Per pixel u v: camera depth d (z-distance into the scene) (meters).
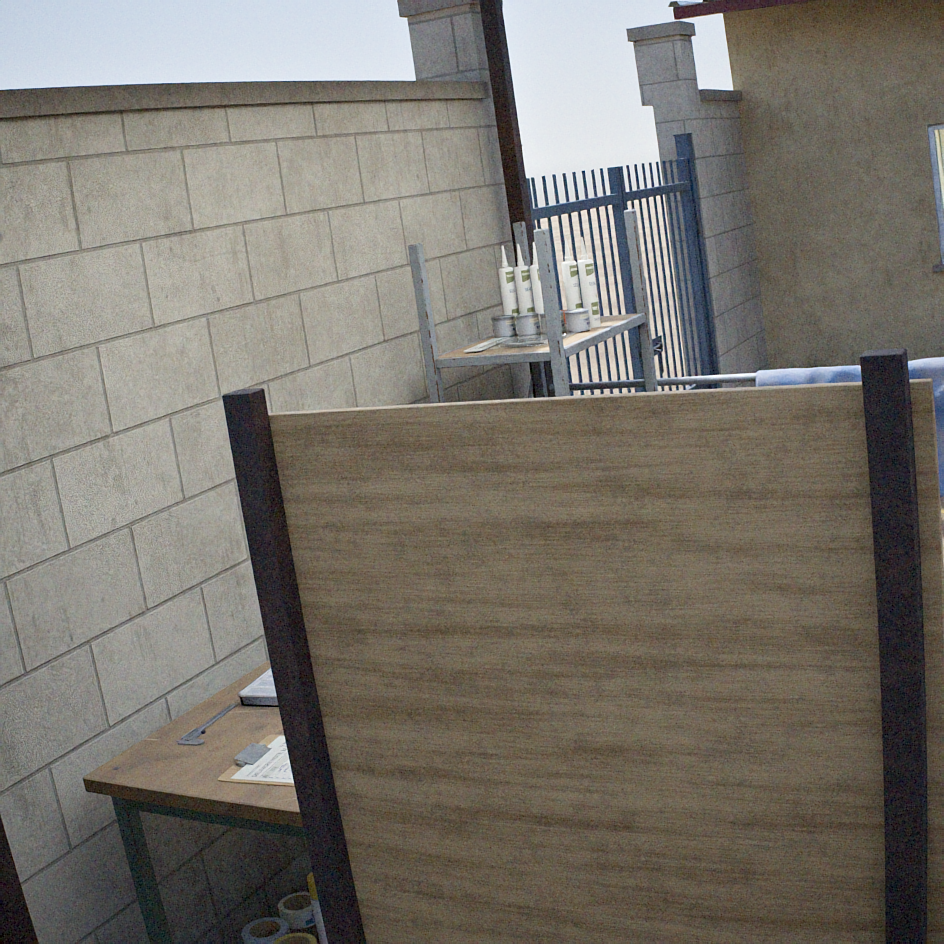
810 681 1.630
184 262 3.198
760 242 7.726
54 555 2.783
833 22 7.200
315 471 1.896
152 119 3.093
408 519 1.844
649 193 6.196
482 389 4.573
